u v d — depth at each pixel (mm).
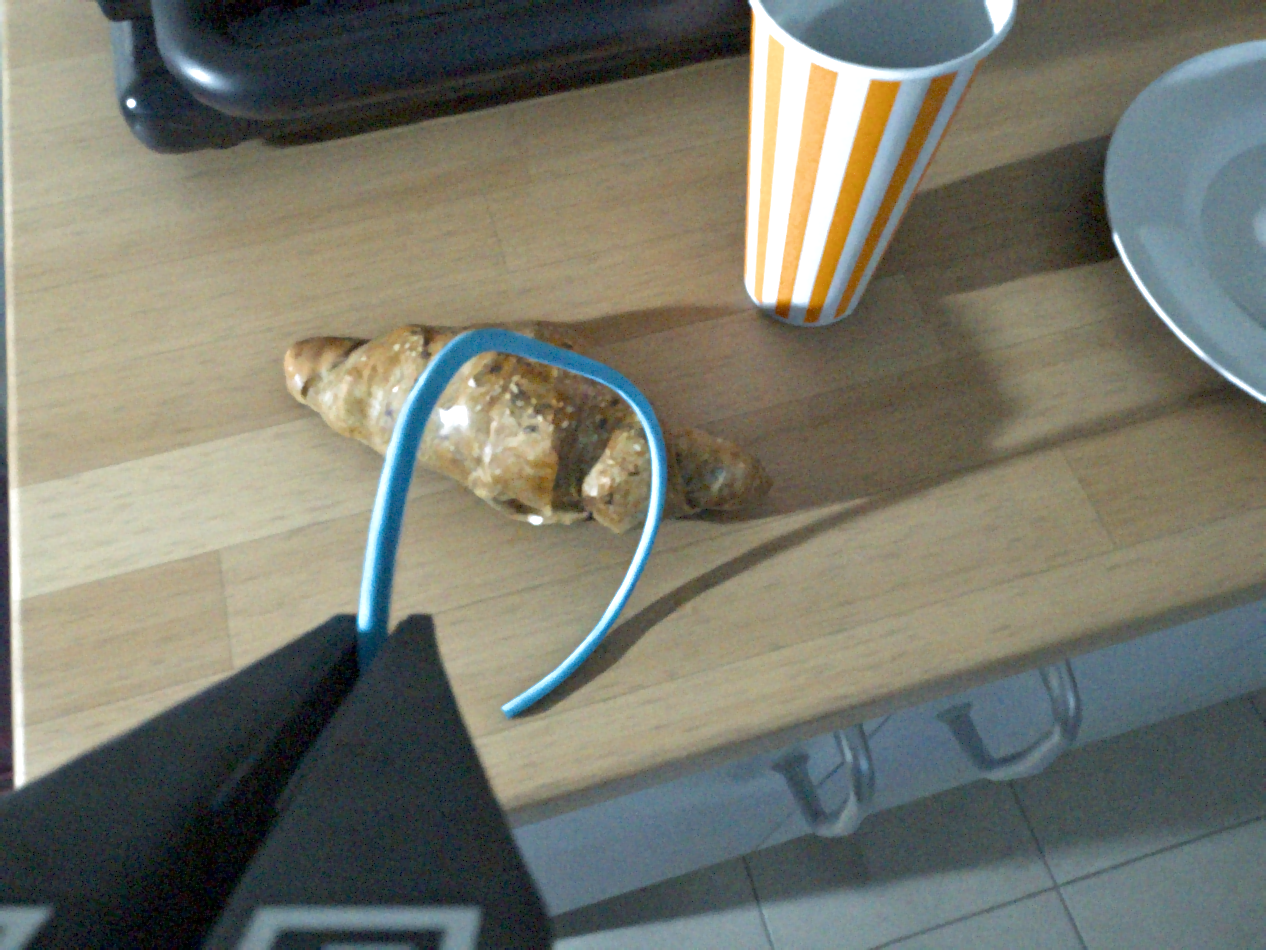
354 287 378
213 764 98
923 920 1111
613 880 829
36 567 326
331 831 85
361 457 345
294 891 76
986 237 391
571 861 629
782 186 308
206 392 357
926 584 325
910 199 317
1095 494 340
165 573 325
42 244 387
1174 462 346
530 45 311
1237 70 411
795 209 312
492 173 405
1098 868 1137
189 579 324
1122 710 827
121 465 343
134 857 81
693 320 372
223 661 312
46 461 344
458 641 315
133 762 97
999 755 860
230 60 298
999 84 430
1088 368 363
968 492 340
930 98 265
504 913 74
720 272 382
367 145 411
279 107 304
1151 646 544
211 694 115
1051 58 437
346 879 78
